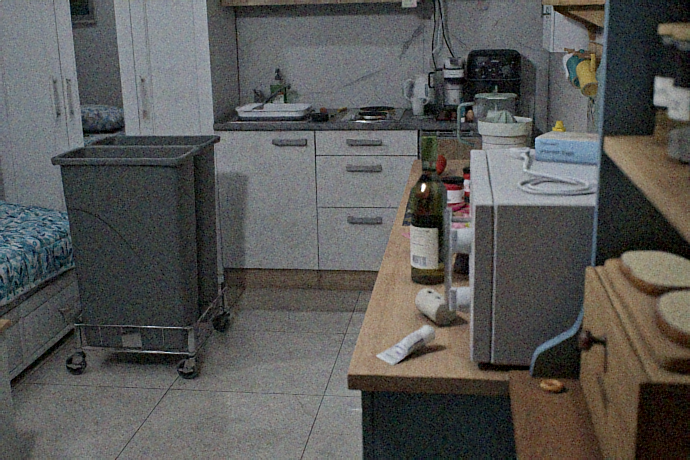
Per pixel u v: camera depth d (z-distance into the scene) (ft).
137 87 13.560
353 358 4.453
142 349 10.698
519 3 14.066
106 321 10.692
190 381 10.661
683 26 3.163
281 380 10.628
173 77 13.469
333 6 14.495
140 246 10.320
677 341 2.731
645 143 3.420
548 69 14.273
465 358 4.420
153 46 13.385
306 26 14.644
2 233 11.285
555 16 9.687
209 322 11.607
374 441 4.396
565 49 9.069
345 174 13.344
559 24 9.703
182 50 13.337
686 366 2.638
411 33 14.431
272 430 9.387
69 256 11.864
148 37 13.359
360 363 4.390
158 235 10.258
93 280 10.566
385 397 4.323
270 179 13.534
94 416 9.806
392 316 5.034
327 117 13.370
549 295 4.108
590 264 4.041
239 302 13.450
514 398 3.756
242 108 13.815
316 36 14.664
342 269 13.756
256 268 14.025
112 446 9.126
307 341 11.834
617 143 3.435
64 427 9.565
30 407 10.066
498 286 4.132
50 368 11.146
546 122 14.539
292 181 13.493
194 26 13.183
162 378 10.766
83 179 10.190
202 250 11.300
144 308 10.564
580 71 8.009
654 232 3.709
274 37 14.769
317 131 13.229
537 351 3.962
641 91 3.566
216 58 13.644
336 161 13.310
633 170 3.004
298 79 14.899
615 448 2.976
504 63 13.336
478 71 13.434
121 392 10.401
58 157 10.200
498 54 13.347
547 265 4.071
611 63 3.554
